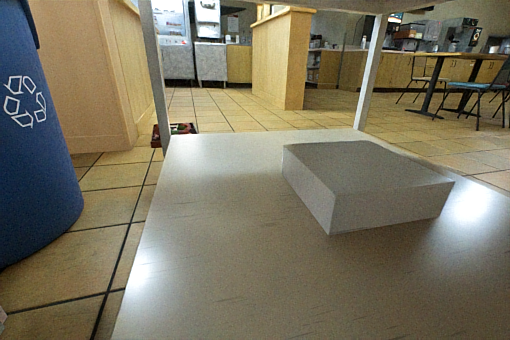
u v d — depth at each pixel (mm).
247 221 559
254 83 4353
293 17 2636
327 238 515
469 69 6088
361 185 523
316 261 454
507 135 2353
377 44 1192
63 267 700
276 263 446
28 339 522
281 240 504
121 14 1714
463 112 3341
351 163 637
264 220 565
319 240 509
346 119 2738
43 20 1195
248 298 378
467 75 6154
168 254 456
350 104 3781
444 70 5859
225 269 429
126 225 884
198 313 353
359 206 509
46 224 755
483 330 347
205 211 588
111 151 1551
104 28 1283
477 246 511
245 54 5052
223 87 5309
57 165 784
